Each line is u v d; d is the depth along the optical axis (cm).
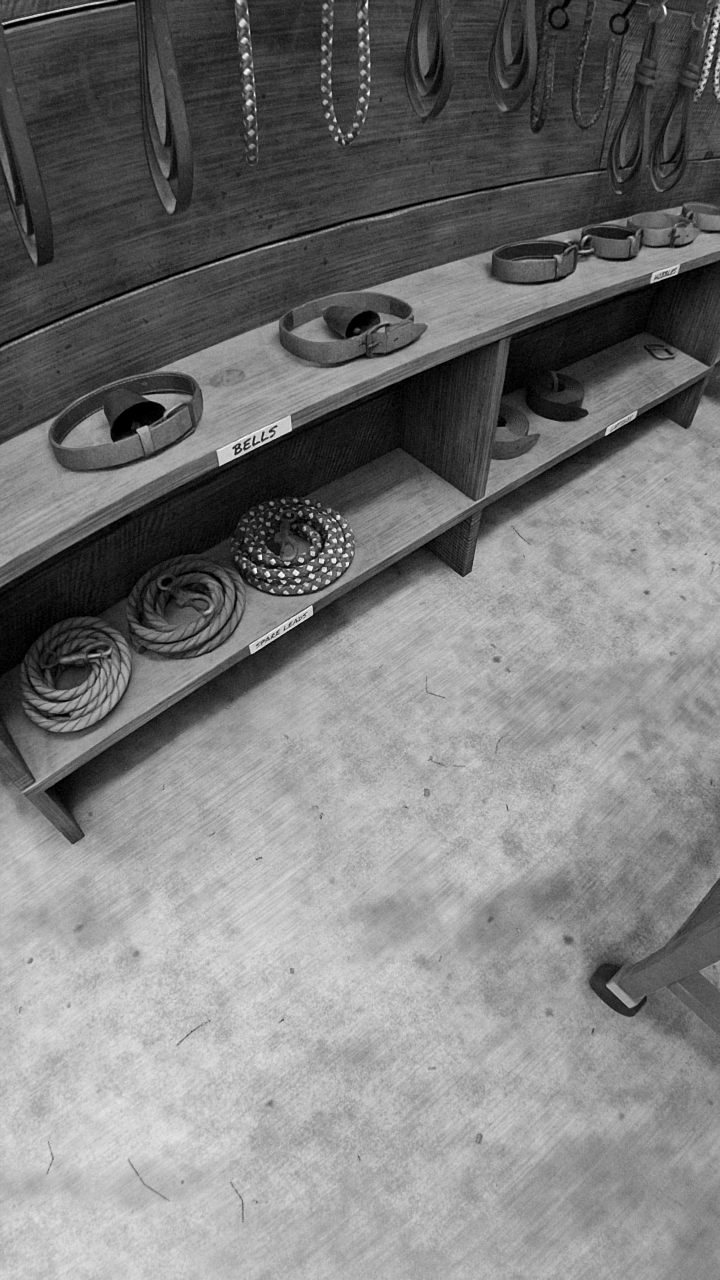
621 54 78.1
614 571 119.0
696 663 108.1
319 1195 64.1
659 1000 77.7
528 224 93.4
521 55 60.3
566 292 84.8
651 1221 62.0
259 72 53.2
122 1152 65.2
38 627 82.4
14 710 79.4
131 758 95.1
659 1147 67.1
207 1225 61.3
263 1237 60.9
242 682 103.2
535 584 116.4
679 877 87.2
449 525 101.5
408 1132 68.7
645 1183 64.7
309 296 77.9
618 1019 76.5
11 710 79.3
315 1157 66.7
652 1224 61.8
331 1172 65.7
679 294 127.4
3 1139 64.3
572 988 78.8
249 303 72.9
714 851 89.4
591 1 63.9
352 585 94.1
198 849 87.9
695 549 123.5
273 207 65.8
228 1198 63.3
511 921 83.8
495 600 114.1
